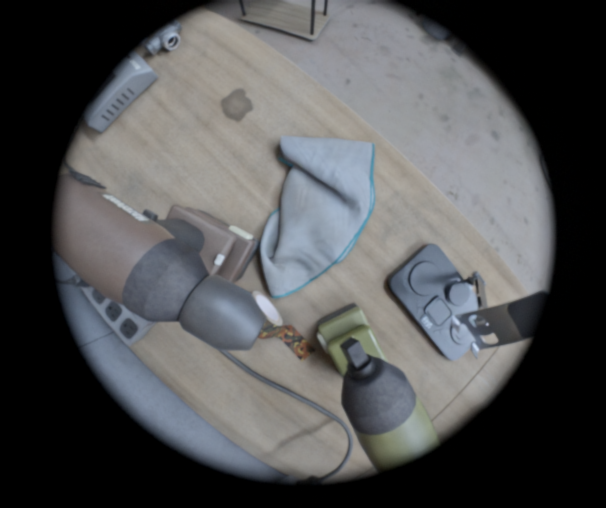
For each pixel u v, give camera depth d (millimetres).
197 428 328
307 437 351
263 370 356
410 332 359
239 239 304
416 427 133
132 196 366
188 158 369
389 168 368
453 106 1316
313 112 372
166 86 374
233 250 303
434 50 1333
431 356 357
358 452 350
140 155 369
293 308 360
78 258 114
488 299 361
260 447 350
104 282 114
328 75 1321
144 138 370
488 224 1289
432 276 344
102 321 353
